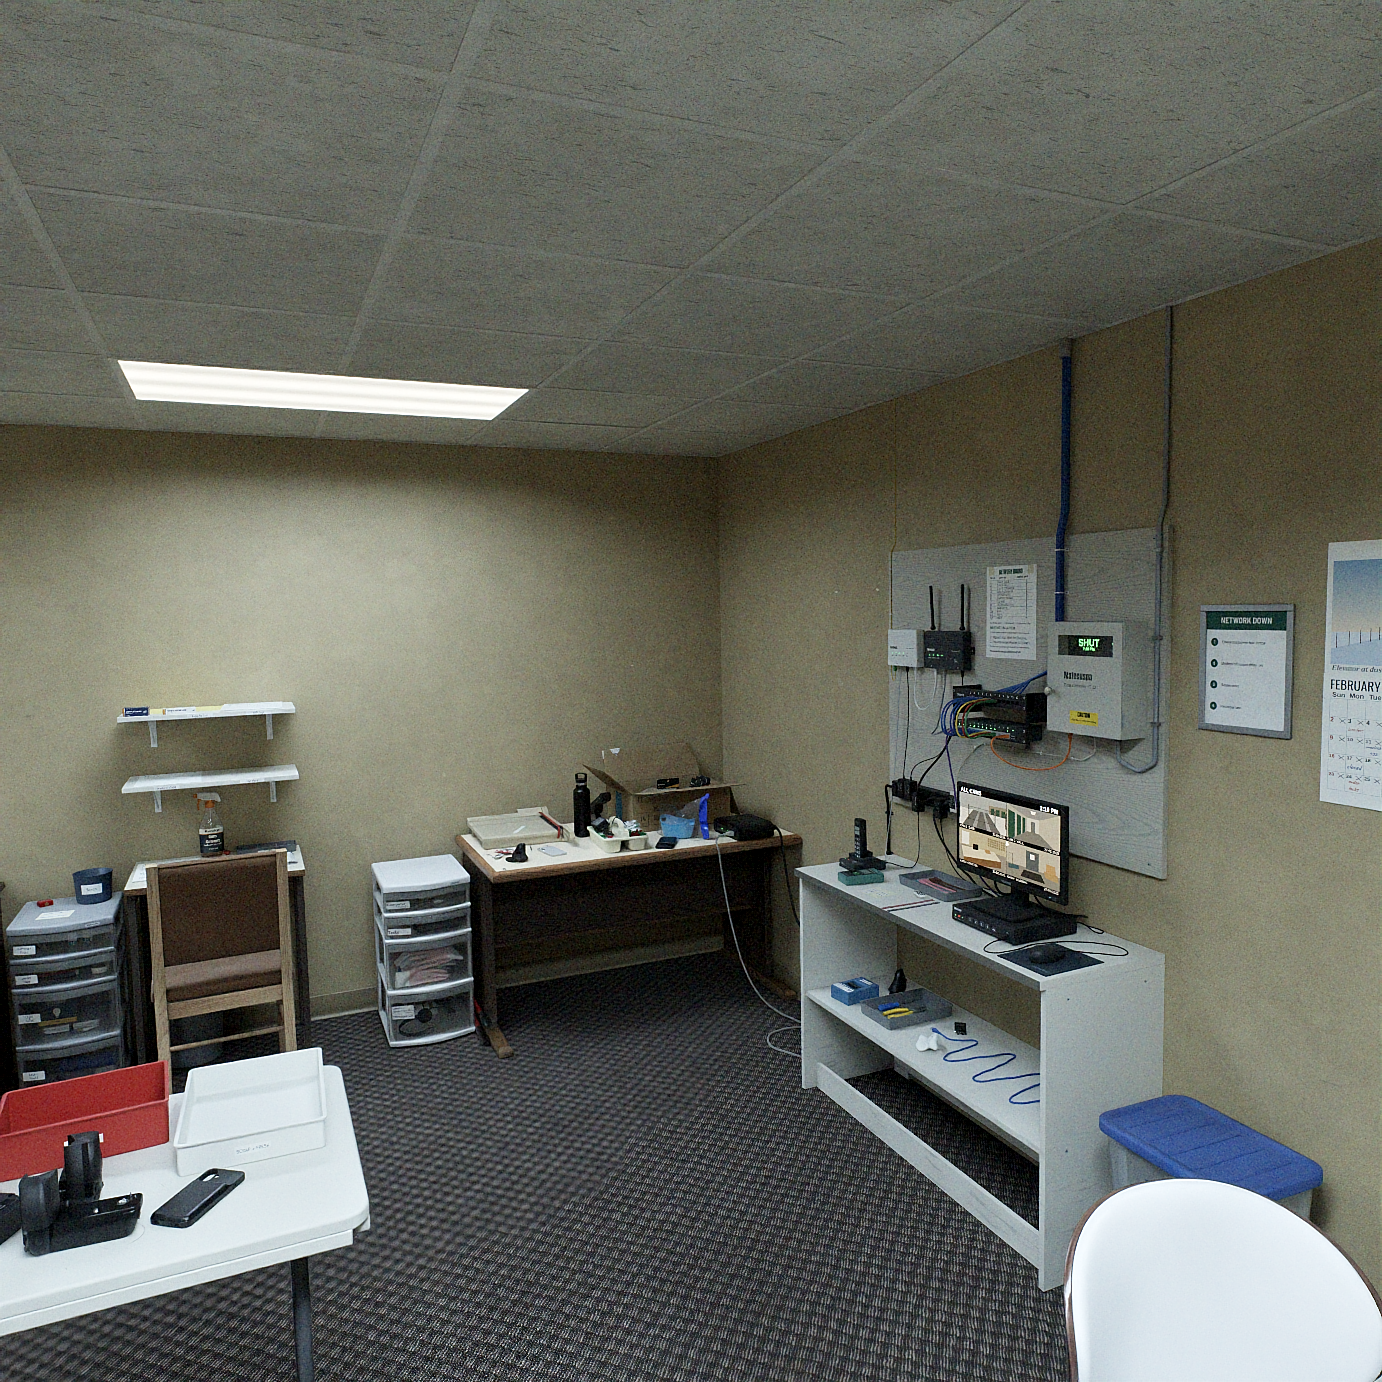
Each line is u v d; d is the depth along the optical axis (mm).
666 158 1624
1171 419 2512
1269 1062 2357
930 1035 3175
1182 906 2557
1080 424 2782
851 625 3885
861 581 3806
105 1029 3654
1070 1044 2496
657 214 1856
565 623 4629
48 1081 3705
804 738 4259
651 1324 2428
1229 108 1494
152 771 3977
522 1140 3280
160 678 3967
